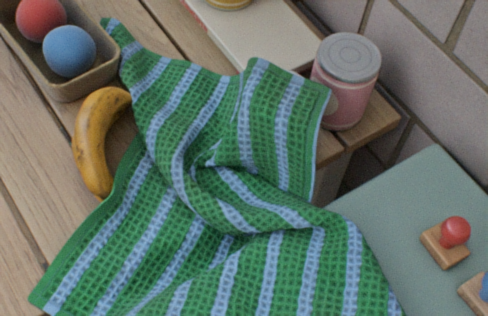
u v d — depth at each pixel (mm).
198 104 804
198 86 821
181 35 884
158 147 745
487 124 731
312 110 700
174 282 715
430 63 766
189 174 753
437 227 708
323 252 680
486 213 743
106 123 731
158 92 810
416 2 740
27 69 844
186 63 841
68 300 676
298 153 699
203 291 663
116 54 812
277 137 700
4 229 715
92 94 742
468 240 723
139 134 787
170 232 723
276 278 673
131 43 843
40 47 852
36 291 677
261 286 675
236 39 826
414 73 798
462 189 758
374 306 636
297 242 694
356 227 685
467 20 688
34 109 803
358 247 669
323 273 664
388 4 782
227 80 834
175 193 750
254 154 729
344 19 870
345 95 753
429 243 699
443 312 676
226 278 673
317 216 688
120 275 696
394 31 795
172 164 727
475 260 710
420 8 739
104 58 844
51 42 783
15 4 855
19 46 797
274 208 705
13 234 713
